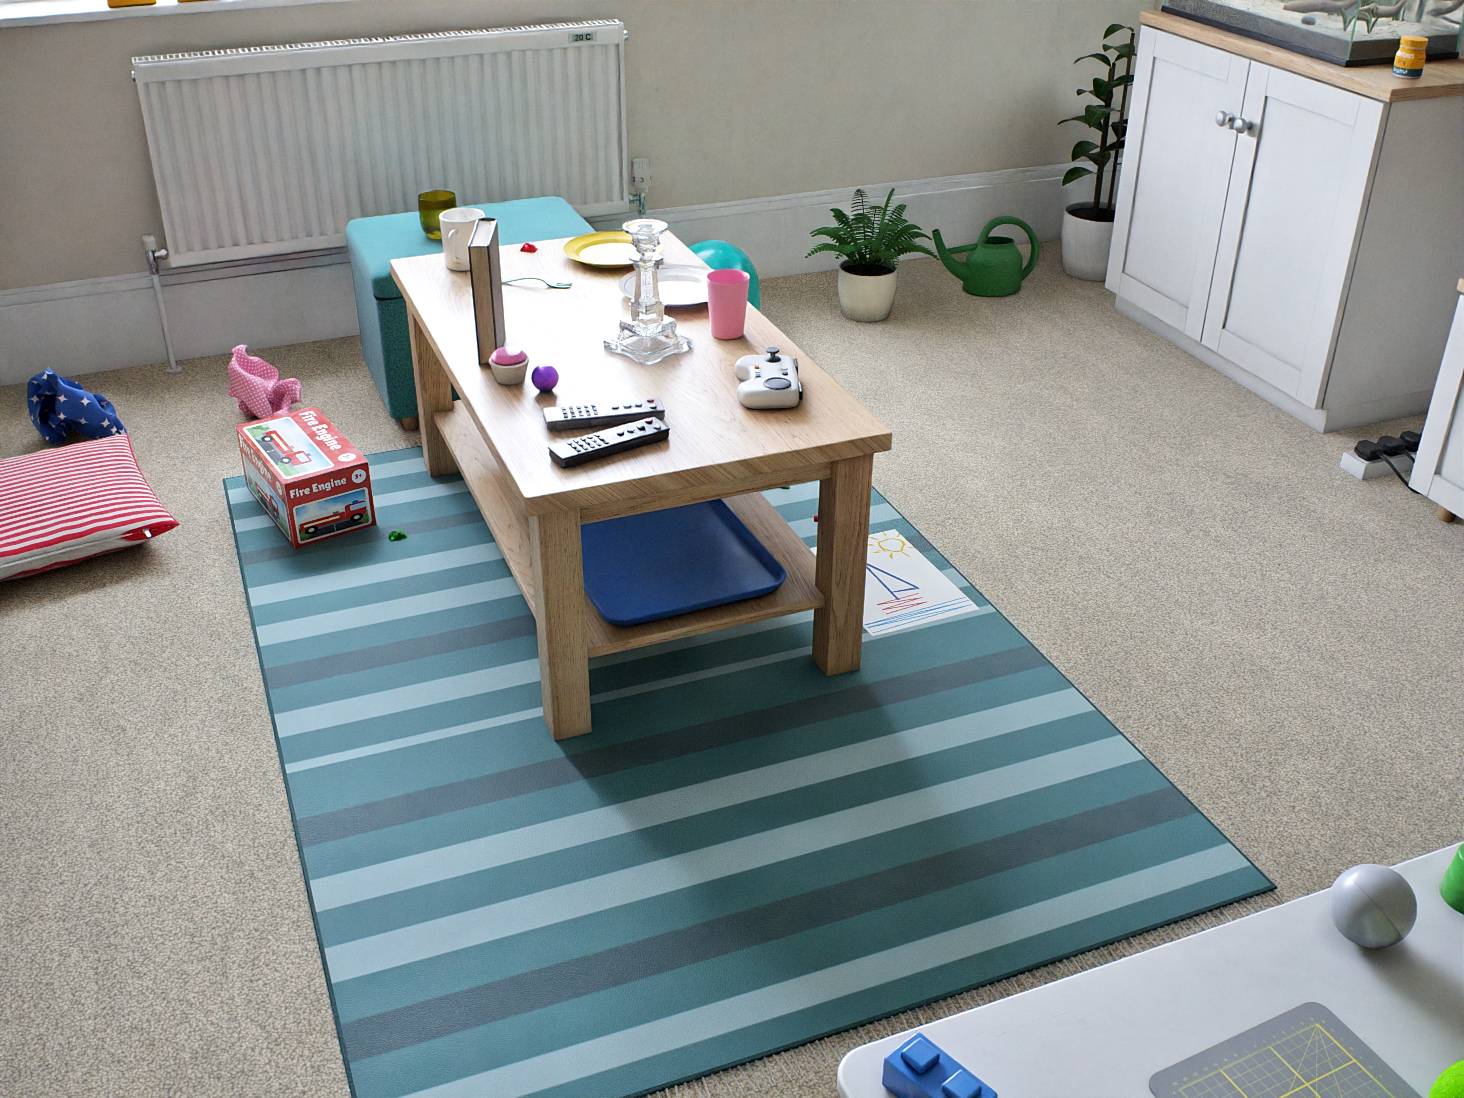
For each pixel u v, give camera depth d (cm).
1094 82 365.4
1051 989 116.3
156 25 303.1
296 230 327.0
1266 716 222.9
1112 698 226.7
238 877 191.2
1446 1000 115.2
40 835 197.6
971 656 235.4
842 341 349.7
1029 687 228.1
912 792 206.3
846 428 209.9
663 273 260.8
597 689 227.0
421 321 246.9
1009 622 244.1
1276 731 219.6
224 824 200.1
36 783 207.0
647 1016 171.0
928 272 391.6
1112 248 359.1
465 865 192.8
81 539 252.0
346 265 342.1
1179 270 337.8
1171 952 119.8
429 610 246.0
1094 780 208.7
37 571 251.1
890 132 381.0
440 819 200.6
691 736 217.0
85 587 252.5
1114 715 223.0
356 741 215.3
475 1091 161.5
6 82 297.4
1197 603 250.5
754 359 223.2
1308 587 255.2
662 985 175.2
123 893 188.3
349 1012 171.0
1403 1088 107.4
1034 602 250.5
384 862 193.1
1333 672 233.0
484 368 227.5
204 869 192.4
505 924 183.6
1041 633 242.3
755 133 366.8
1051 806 203.8
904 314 365.1
